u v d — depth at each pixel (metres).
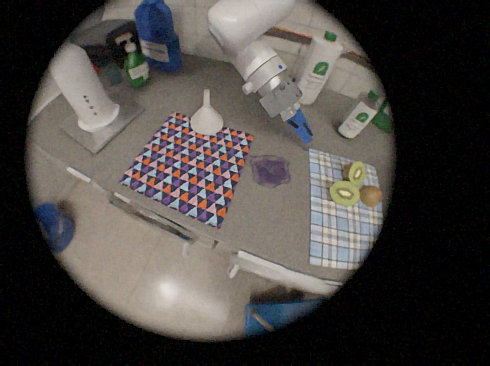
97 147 0.385
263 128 0.444
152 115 0.465
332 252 0.271
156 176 0.353
